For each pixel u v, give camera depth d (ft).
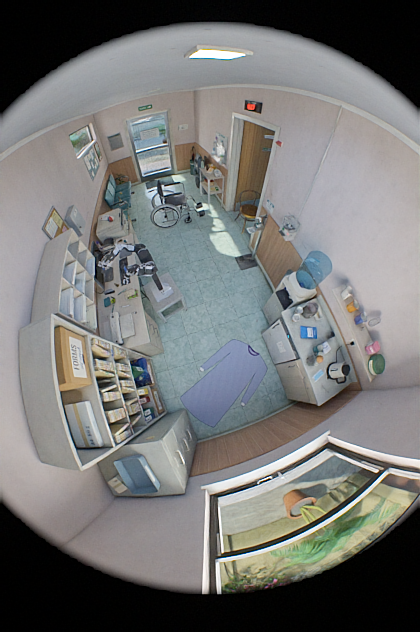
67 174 4.220
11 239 1.903
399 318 2.639
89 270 4.482
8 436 0.798
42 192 2.858
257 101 3.406
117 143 8.860
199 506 1.978
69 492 1.181
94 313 4.056
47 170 2.809
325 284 5.257
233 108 4.801
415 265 1.898
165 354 7.909
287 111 2.823
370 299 3.527
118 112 6.175
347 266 4.066
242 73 1.347
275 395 7.217
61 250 3.161
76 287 3.775
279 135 3.906
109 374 3.673
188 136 10.641
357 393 4.180
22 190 1.914
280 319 5.865
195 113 8.404
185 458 3.780
